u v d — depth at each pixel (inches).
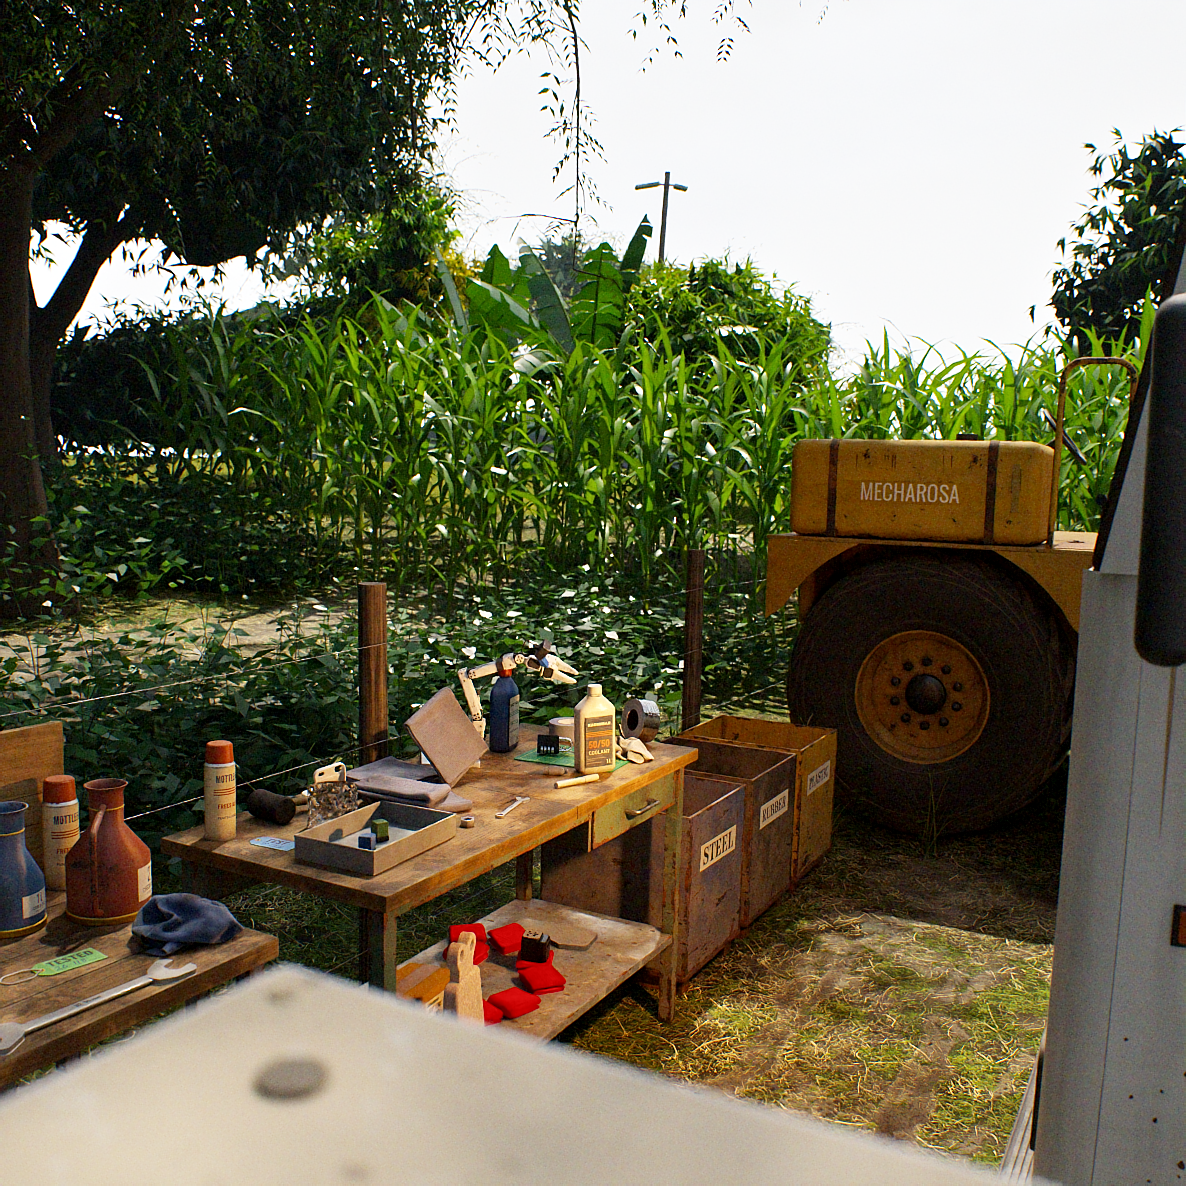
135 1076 10.36
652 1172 9.16
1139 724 53.26
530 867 144.41
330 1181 8.90
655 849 142.05
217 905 75.35
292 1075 10.32
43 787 82.22
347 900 85.53
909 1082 122.55
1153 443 38.67
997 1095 119.90
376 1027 11.52
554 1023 111.28
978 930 166.27
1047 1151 57.67
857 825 217.92
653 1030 133.68
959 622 200.89
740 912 157.52
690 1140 9.64
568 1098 10.28
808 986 146.52
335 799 106.71
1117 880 54.24
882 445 204.92
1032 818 224.61
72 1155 9.07
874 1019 137.47
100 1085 10.17
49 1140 9.26
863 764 210.99
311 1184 8.85
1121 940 54.30
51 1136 9.32
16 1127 9.42
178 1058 10.73
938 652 208.89
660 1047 129.59
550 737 128.04
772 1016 137.89
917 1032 133.80
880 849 203.56
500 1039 11.35
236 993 12.16
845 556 246.19
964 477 198.00
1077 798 56.02
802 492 212.38
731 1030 134.08
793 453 213.36
